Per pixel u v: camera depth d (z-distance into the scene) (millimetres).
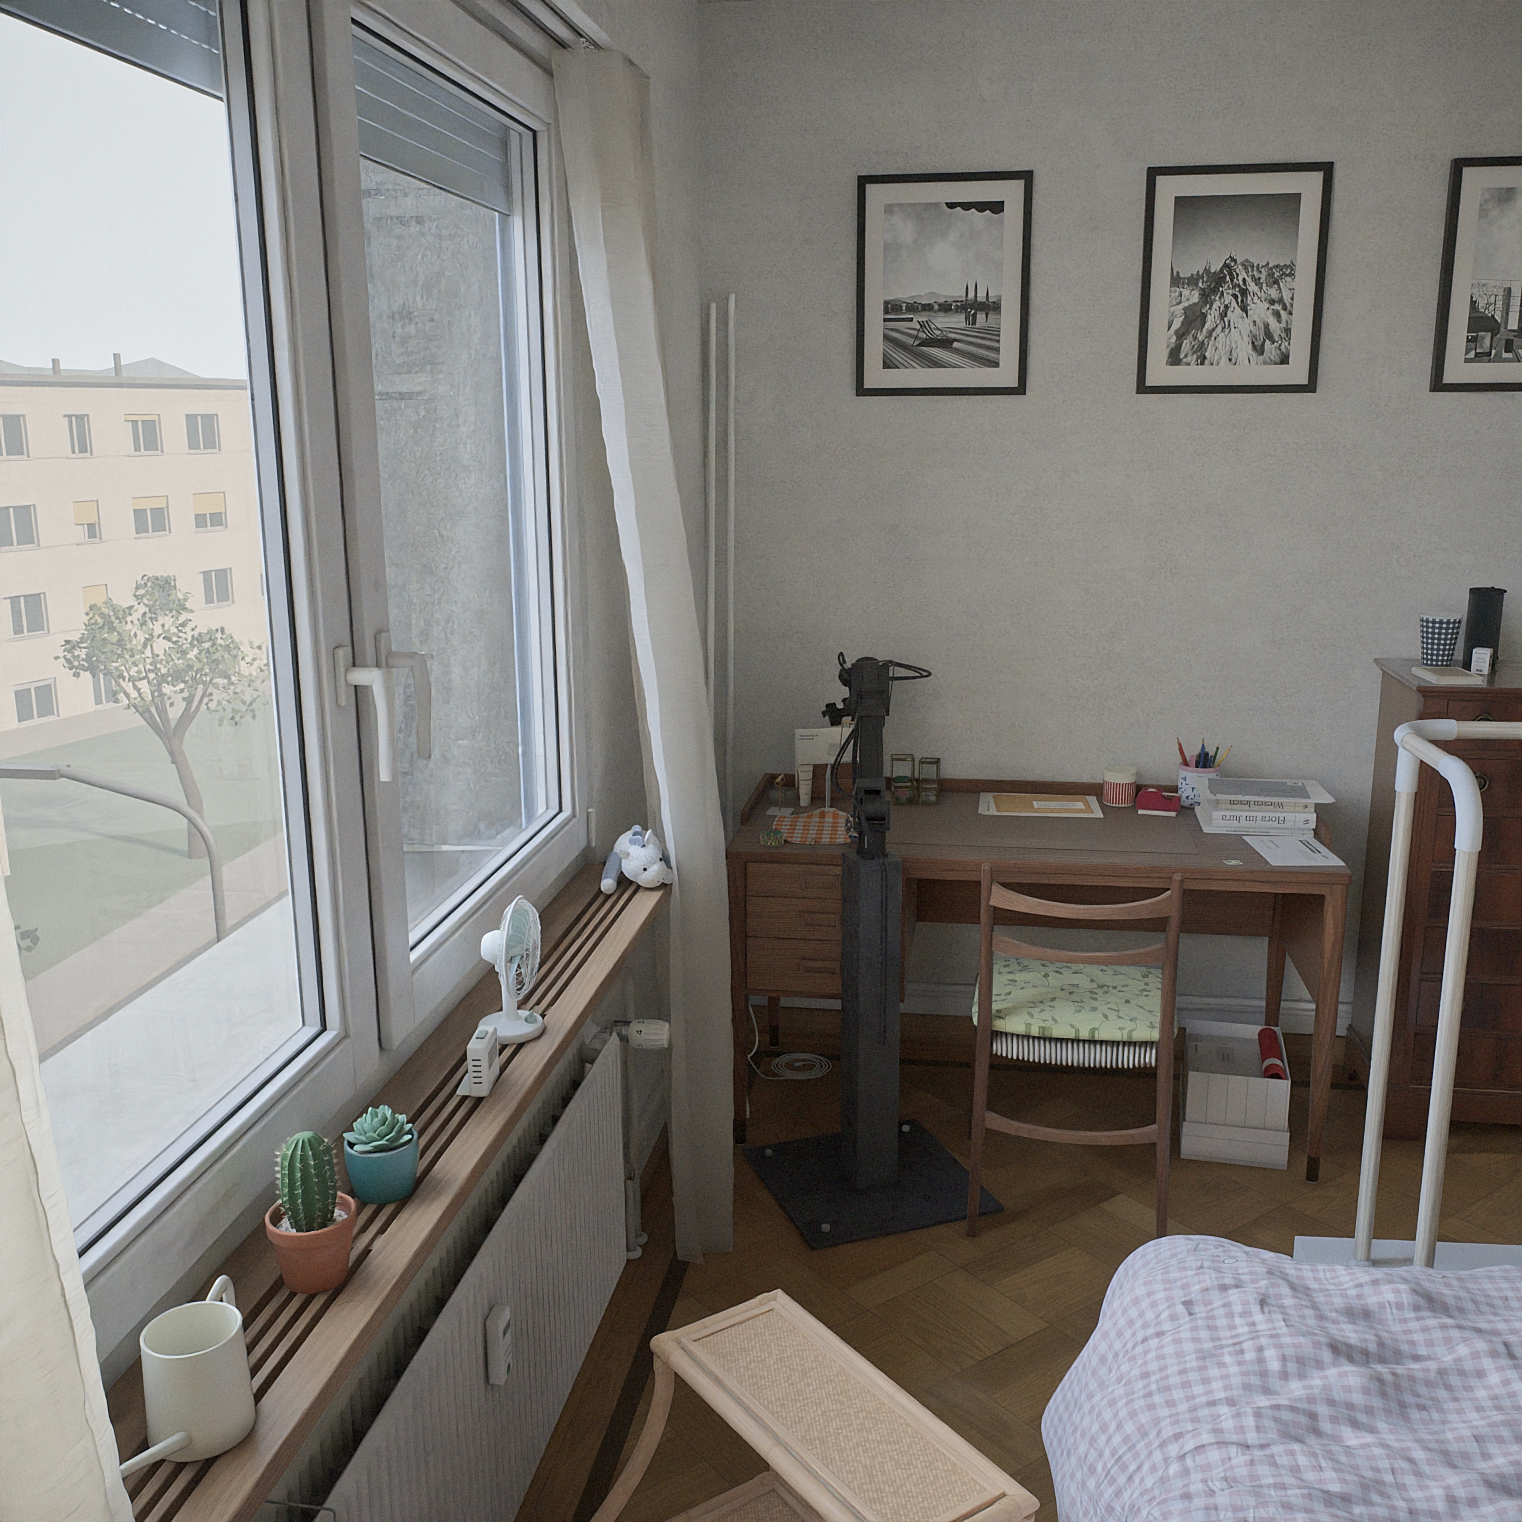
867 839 3231
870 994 3285
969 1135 3640
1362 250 3604
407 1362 1825
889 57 3663
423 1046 2112
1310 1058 4057
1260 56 3542
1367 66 3514
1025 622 3924
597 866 2950
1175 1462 1539
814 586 3984
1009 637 3939
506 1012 2148
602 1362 2797
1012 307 3726
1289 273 3617
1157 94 3593
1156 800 3713
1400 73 3507
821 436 3893
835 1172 3465
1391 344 3642
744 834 3569
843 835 3551
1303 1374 1623
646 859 2780
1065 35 3594
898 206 3714
